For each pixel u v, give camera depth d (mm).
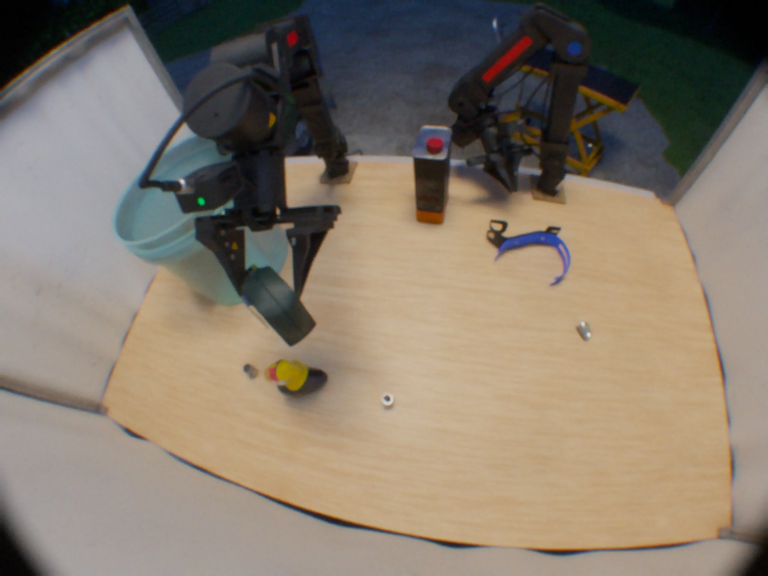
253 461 489
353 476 466
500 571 293
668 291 543
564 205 681
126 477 303
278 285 255
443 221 687
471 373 527
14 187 327
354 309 611
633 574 248
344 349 574
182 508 286
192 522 264
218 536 258
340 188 781
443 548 386
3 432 204
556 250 623
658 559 281
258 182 261
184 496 325
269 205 263
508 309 574
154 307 678
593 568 294
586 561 322
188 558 192
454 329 569
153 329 647
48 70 317
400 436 491
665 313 522
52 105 353
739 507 303
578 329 529
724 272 464
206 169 212
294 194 793
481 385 515
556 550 753
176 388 569
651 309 531
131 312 665
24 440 224
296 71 421
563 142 550
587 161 1590
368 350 569
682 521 337
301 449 495
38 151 355
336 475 469
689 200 576
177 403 553
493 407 494
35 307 402
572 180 723
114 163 539
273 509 414
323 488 460
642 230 624
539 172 745
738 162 401
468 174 757
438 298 602
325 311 616
